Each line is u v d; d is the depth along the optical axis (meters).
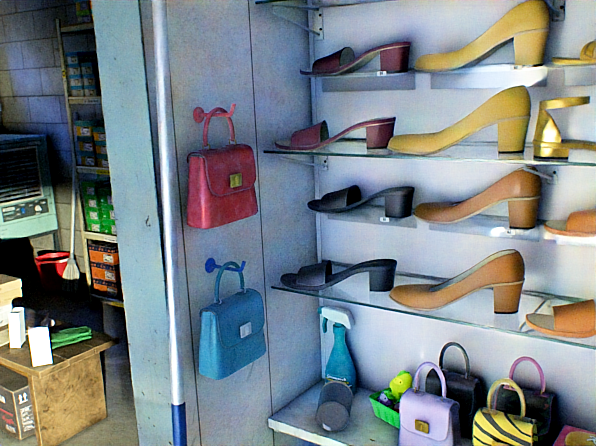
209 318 1.339
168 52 1.173
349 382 1.691
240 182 1.314
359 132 1.586
